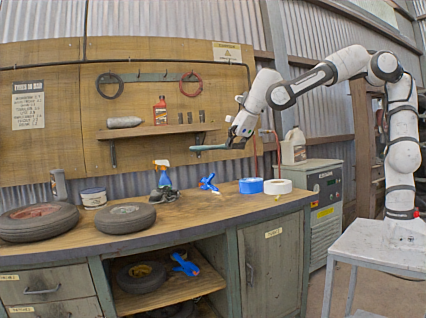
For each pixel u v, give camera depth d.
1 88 1.057
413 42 3.627
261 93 0.874
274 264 1.072
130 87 1.395
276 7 1.892
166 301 0.912
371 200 1.762
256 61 1.939
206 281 1.062
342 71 0.731
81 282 0.713
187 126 1.316
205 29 1.739
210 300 1.343
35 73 1.145
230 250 0.962
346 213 2.495
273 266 1.070
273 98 0.775
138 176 1.558
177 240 0.865
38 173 1.173
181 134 1.540
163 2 1.573
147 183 1.577
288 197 1.120
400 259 0.596
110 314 0.750
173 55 1.503
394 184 0.705
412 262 0.559
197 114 1.583
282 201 1.066
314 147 2.231
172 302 0.917
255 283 1.029
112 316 0.753
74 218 0.852
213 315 1.202
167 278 1.104
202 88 1.534
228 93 1.678
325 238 1.648
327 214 1.654
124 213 0.829
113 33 1.439
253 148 1.773
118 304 0.880
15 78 1.093
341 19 2.478
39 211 0.837
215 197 1.267
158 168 1.481
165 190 1.298
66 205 0.900
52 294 0.664
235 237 0.970
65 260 0.692
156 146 1.473
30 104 1.142
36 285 0.641
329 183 1.640
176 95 1.520
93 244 0.714
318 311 1.273
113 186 1.478
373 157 1.752
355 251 0.720
